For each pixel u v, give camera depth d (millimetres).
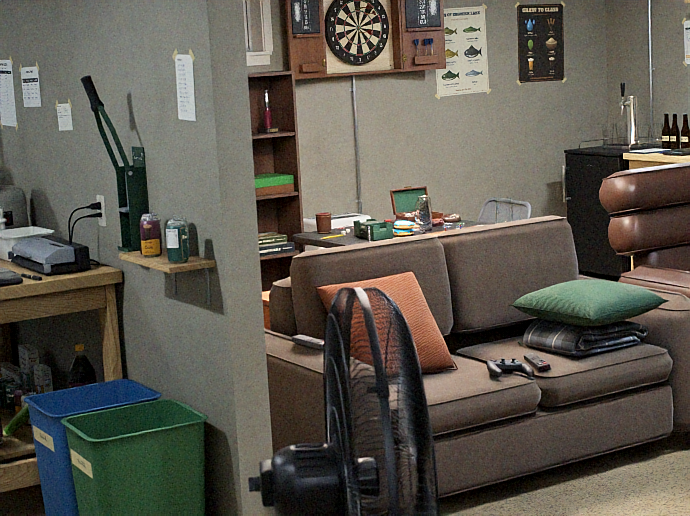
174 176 4414
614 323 5245
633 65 9367
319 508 2773
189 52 4191
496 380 4876
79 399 4790
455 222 6995
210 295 4296
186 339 4503
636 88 9371
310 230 8230
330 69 8397
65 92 5177
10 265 5145
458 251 5346
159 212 4557
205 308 4342
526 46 9207
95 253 5127
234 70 4121
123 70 4663
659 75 9167
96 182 5021
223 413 4329
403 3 8508
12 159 5842
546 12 9264
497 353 5278
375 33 8492
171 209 4469
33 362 5668
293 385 4738
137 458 4196
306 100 8375
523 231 5509
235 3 4098
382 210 8752
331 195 8542
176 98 4322
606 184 6090
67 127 5204
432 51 8584
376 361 2559
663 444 5470
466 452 4778
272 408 4895
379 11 8490
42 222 5609
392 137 8730
